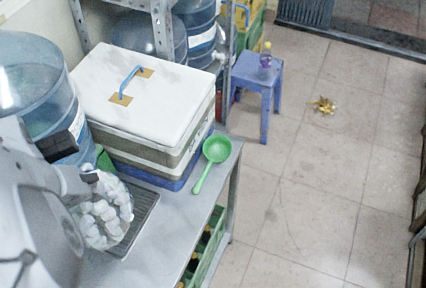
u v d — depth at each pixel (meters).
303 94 2.588
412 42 2.992
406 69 2.785
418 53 2.902
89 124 1.059
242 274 1.824
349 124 2.433
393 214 2.041
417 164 2.251
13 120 0.449
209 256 1.638
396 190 2.136
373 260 1.879
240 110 2.481
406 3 3.350
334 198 2.095
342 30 3.055
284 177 2.172
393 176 2.194
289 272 1.835
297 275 1.826
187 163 1.134
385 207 2.067
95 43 1.376
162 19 1.082
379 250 1.913
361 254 1.898
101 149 1.075
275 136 2.355
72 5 1.173
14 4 0.980
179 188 1.149
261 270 1.838
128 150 1.083
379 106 2.540
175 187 1.140
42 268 0.315
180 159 1.058
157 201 1.129
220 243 1.797
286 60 2.802
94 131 1.078
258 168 2.206
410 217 2.032
